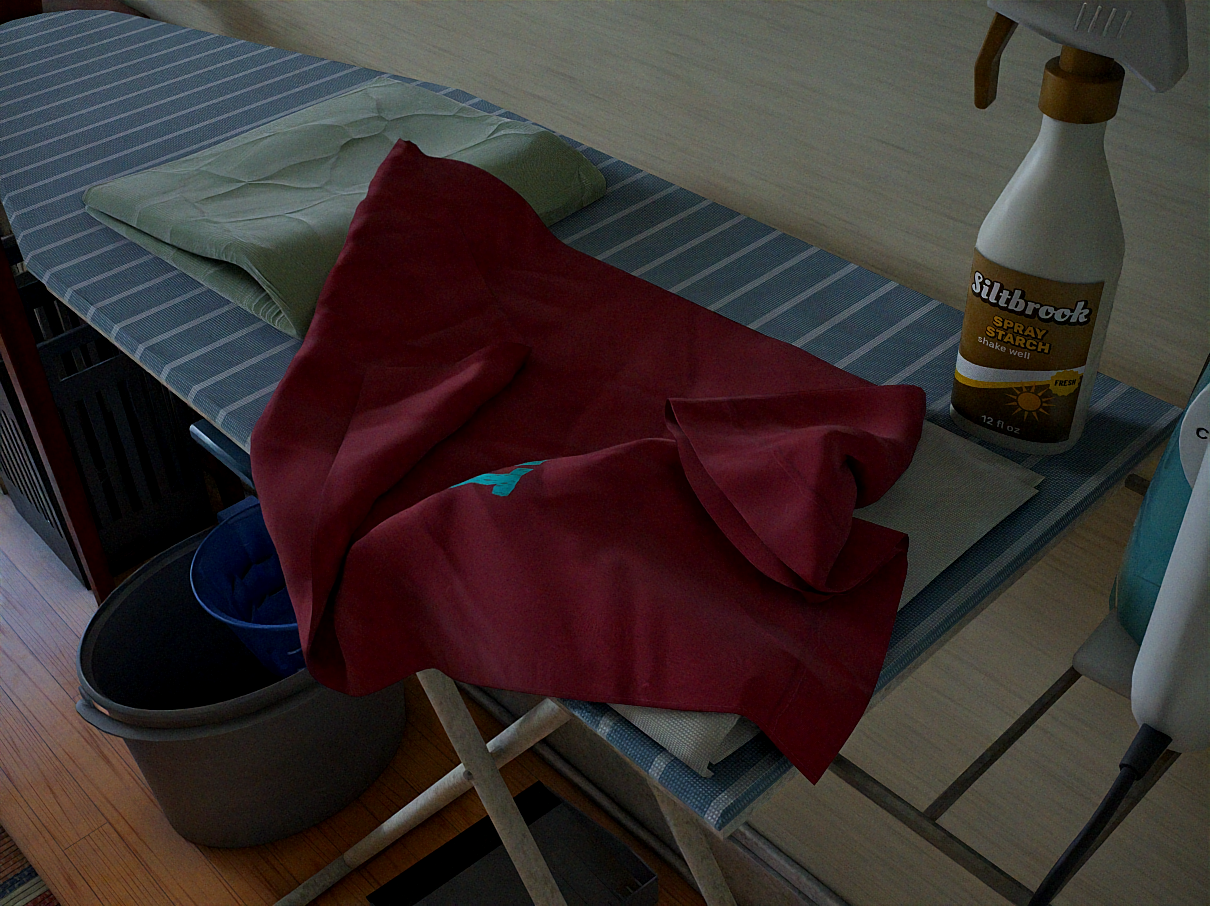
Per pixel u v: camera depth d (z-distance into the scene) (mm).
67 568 1926
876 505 636
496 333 756
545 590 575
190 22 1489
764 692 519
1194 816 916
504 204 843
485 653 588
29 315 1911
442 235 808
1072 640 925
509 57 1093
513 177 864
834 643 563
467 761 981
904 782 1147
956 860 503
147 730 1369
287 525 668
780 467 608
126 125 1010
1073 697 950
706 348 749
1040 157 595
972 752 1061
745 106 923
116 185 883
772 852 1355
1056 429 658
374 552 625
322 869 1494
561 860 1514
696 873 1088
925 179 837
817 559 575
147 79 1077
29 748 1671
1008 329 636
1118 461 663
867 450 616
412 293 780
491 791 985
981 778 1068
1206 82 679
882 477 618
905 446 644
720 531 617
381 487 649
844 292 793
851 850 1260
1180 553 451
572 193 871
